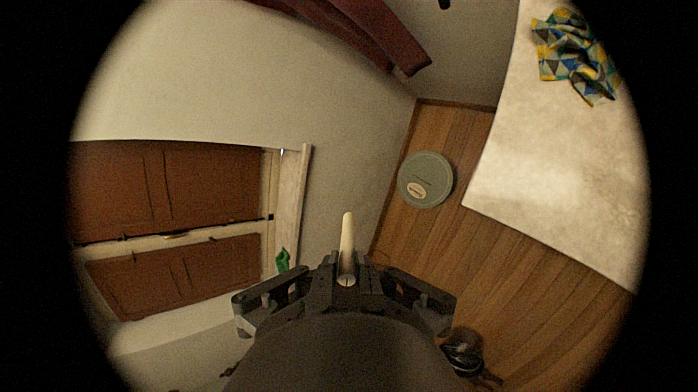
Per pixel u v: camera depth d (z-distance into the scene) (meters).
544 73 0.168
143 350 0.403
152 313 0.550
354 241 0.193
